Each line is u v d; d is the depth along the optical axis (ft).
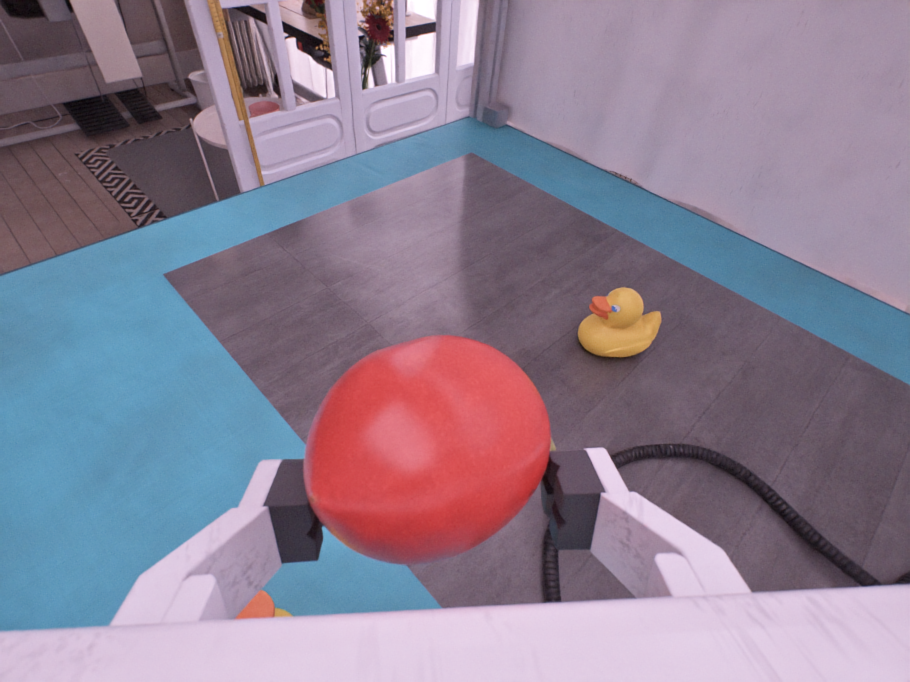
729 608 0.230
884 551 1.419
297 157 5.292
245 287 2.016
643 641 0.214
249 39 9.370
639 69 2.555
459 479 0.277
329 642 0.214
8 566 1.238
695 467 1.570
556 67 2.888
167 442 1.508
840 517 1.484
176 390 1.643
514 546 1.356
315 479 0.269
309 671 0.202
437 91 6.101
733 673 0.202
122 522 1.332
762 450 1.633
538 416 0.342
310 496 0.268
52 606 1.184
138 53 8.938
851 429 1.720
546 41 2.853
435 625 0.222
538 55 2.939
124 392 1.624
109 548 1.284
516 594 1.271
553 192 2.739
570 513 0.347
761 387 1.828
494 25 2.915
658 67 2.507
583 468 0.361
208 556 0.286
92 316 1.850
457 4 5.565
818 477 1.576
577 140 3.057
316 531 0.352
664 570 0.276
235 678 0.200
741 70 2.254
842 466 1.611
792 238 2.409
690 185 2.683
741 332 2.032
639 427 1.664
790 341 2.014
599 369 1.835
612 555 0.343
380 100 5.625
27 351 1.715
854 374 1.908
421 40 6.895
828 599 0.235
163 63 10.218
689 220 2.630
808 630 0.218
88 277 1.998
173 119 9.245
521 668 0.204
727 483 1.538
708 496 1.502
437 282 2.122
